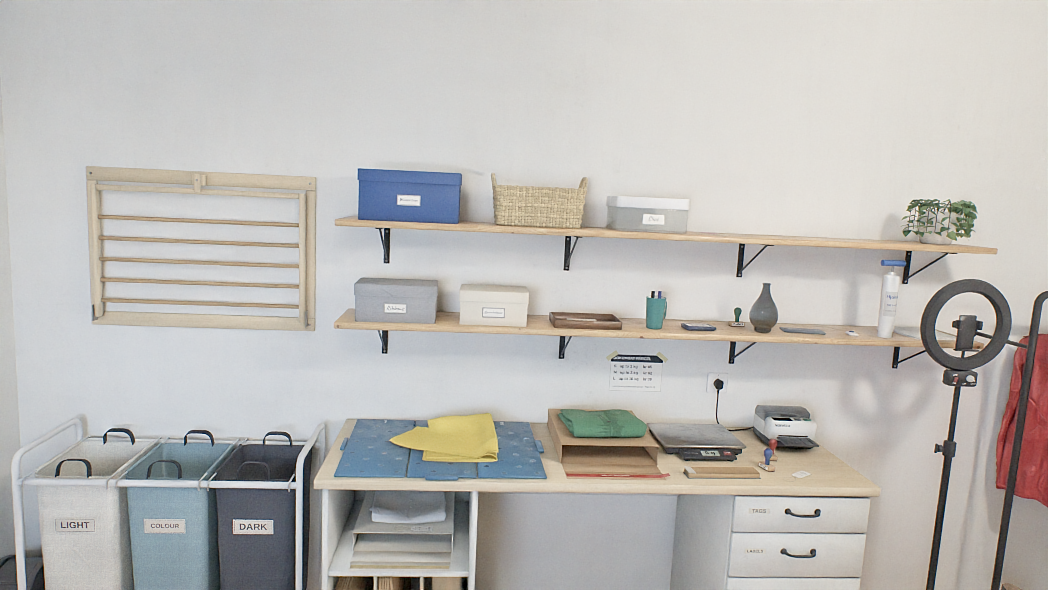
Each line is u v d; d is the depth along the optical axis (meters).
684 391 2.845
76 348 2.641
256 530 2.381
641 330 2.523
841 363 2.878
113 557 2.372
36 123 2.519
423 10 2.563
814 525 2.325
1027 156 2.812
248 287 2.657
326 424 2.754
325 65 2.564
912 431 2.945
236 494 2.356
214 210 2.608
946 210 2.819
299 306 2.626
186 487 2.339
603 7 2.608
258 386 2.713
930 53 2.724
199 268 2.633
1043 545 3.069
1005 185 2.823
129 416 2.692
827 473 2.419
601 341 2.789
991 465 2.995
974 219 2.568
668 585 2.962
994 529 3.040
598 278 2.752
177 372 2.682
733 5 2.643
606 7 2.609
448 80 2.604
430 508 2.529
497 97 2.626
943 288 2.386
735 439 2.601
